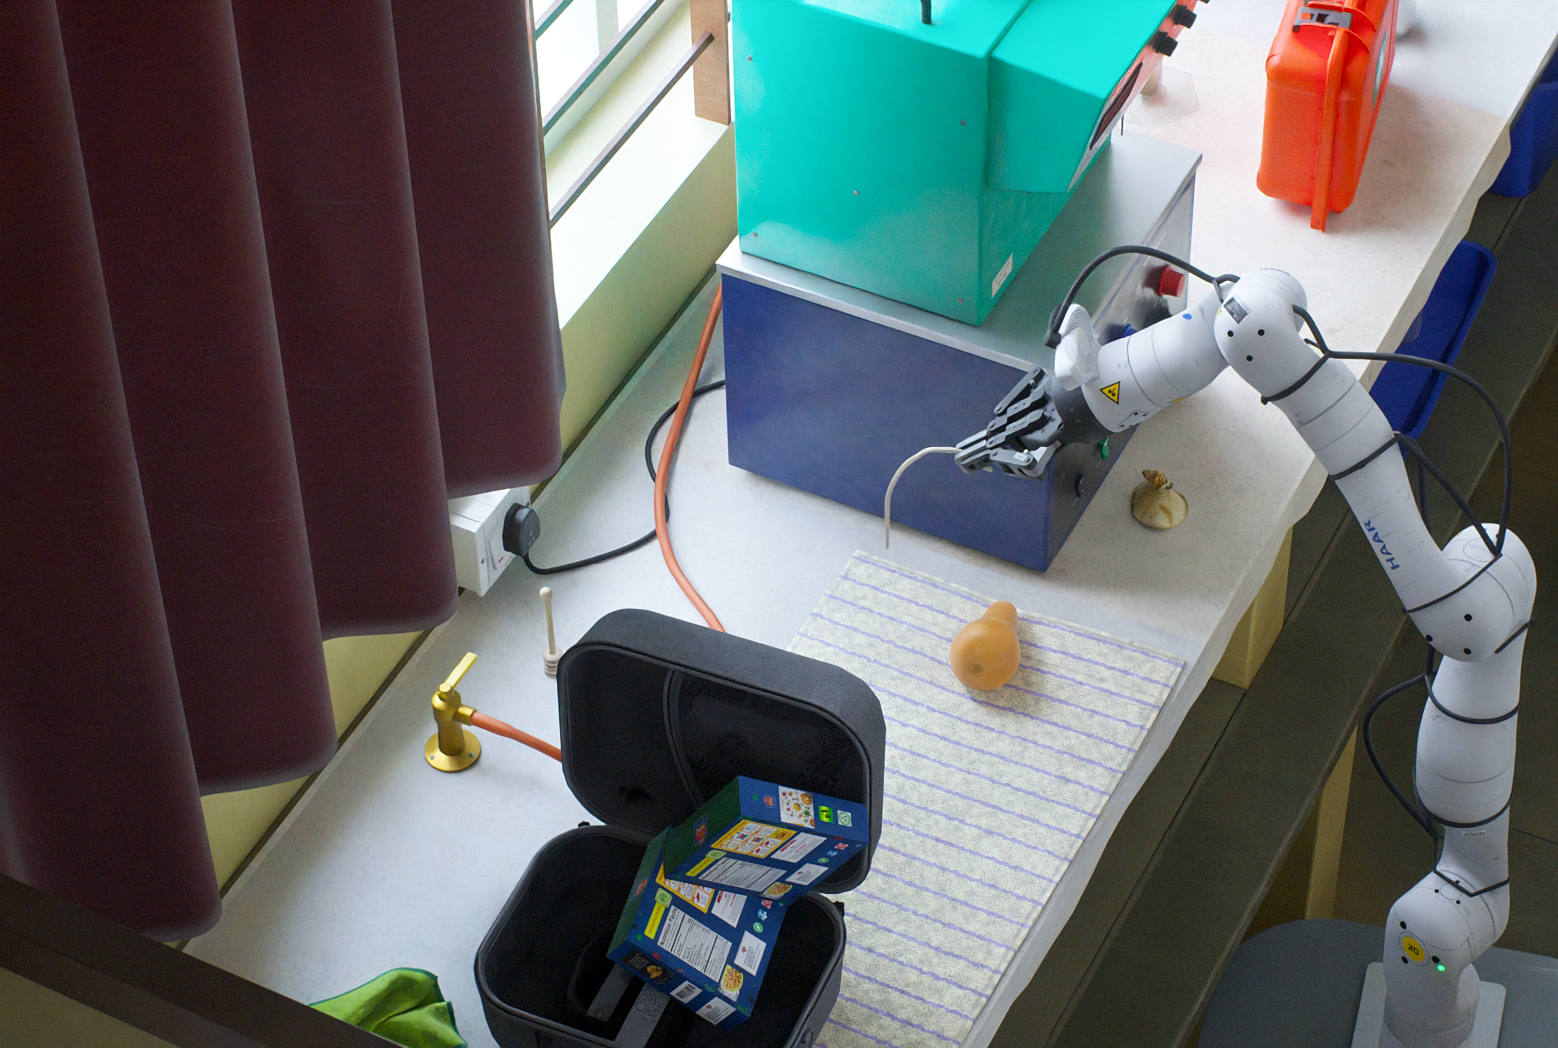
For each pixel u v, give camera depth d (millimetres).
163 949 2477
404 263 3051
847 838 3148
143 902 3044
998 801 3460
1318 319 3946
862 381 3606
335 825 3462
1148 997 3680
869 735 3148
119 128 2704
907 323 3523
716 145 3940
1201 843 3823
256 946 3359
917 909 3369
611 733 3347
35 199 2538
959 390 3550
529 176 3226
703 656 3173
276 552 3026
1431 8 4344
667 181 3890
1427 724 3386
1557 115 4475
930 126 3378
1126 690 3558
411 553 3269
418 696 3579
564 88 3941
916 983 3307
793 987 3298
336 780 3503
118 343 2840
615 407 3868
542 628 3641
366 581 3286
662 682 3298
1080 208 3640
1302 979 3883
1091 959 3717
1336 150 3977
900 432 3627
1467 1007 3585
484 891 3401
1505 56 4275
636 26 3701
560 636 3633
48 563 2771
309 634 3111
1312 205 4026
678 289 3966
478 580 3622
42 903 2508
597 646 3188
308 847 3444
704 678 3158
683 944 3164
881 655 3598
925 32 3321
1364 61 3928
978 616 3633
